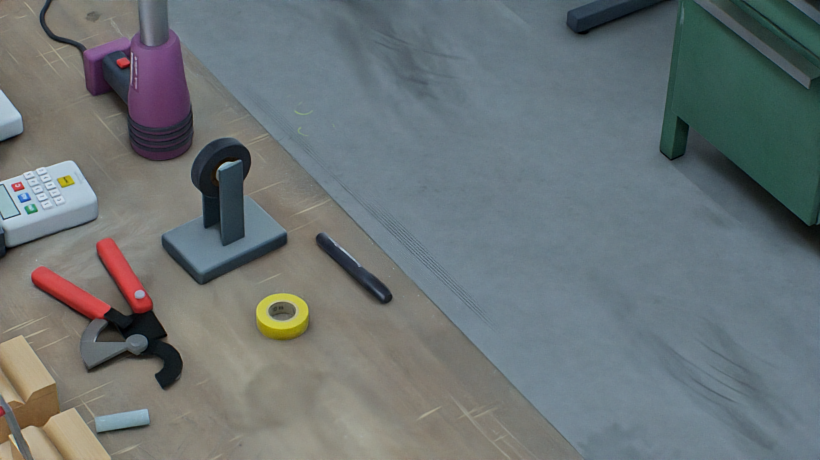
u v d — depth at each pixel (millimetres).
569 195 3881
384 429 2207
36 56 2717
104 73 2625
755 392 3485
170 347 2282
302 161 3939
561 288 3679
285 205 2491
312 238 2445
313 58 4199
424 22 4309
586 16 4259
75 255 2411
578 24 4257
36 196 2425
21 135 2585
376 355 2294
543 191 3888
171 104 2497
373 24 4299
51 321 2322
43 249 2417
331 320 2336
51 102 2639
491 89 4133
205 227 2418
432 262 3724
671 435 3403
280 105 4074
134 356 2282
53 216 2414
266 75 4151
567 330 3595
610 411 3444
